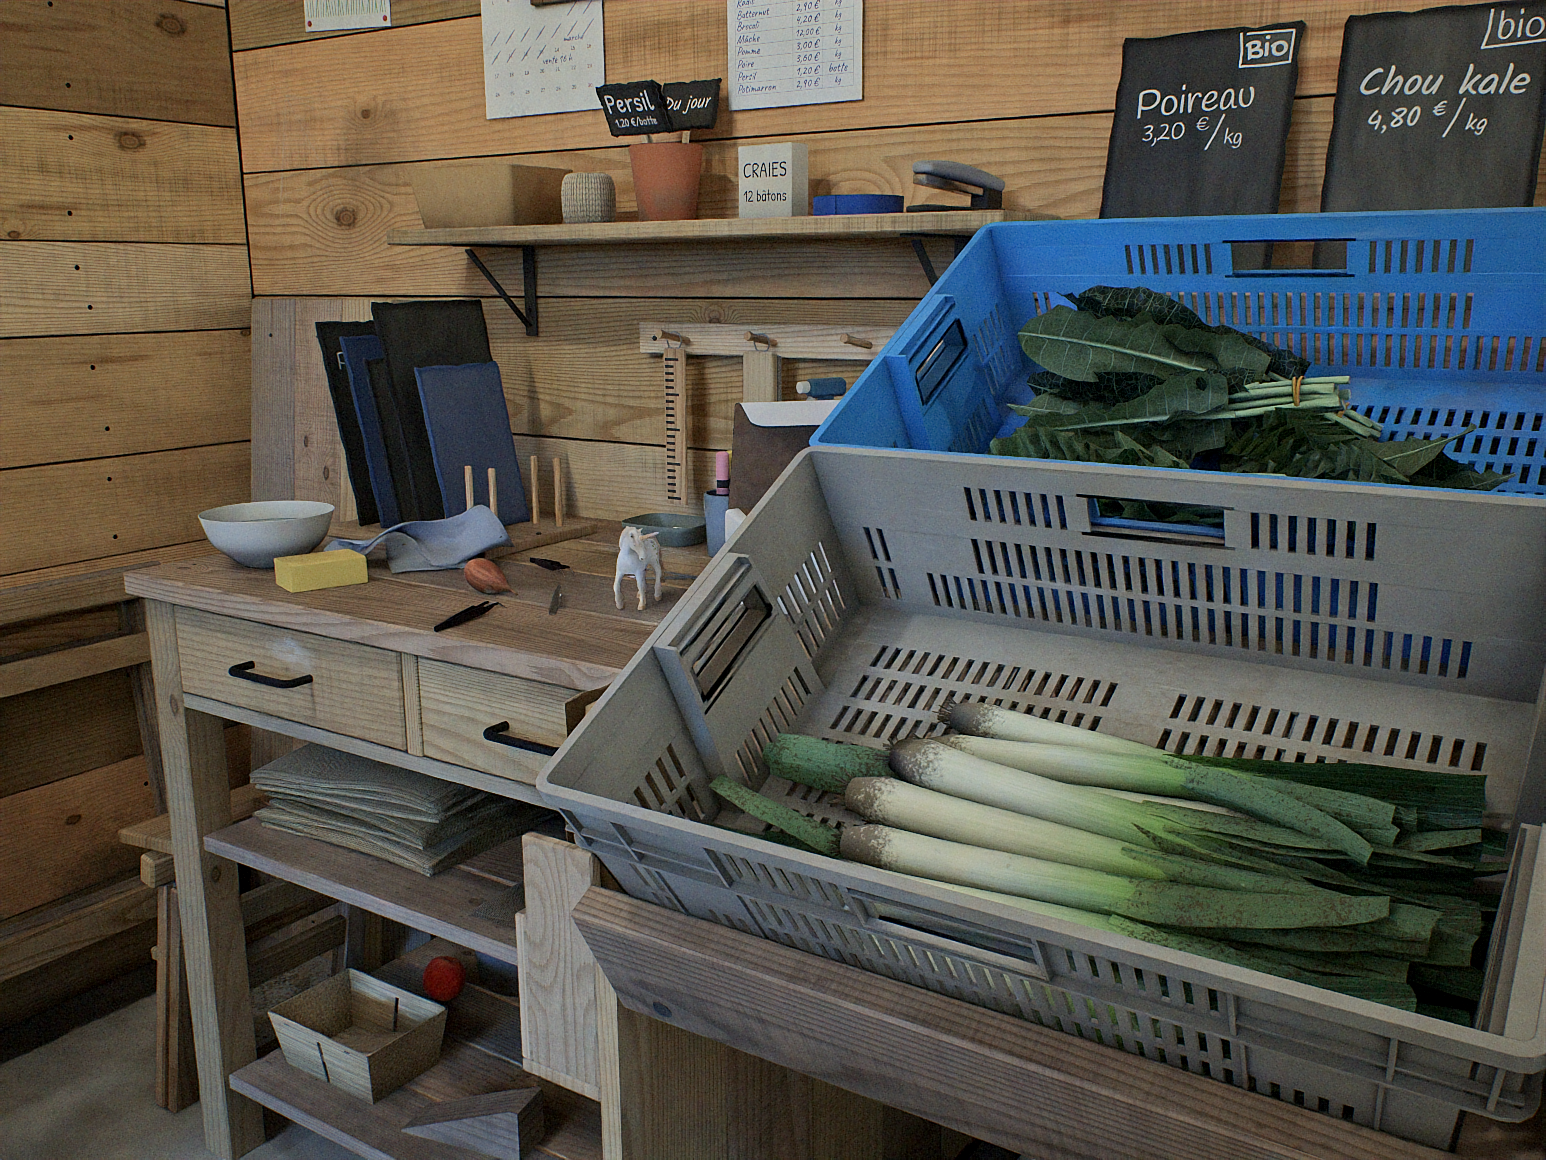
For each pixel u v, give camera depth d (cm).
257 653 165.5
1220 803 88.2
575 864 103.9
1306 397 111.1
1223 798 87.5
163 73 230.3
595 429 210.2
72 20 216.6
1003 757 97.9
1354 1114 70.8
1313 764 88.7
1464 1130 73.5
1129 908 82.1
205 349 242.9
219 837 180.9
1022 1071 79.2
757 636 105.5
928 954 86.2
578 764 93.1
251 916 204.0
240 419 250.6
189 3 232.8
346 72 225.3
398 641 147.4
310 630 155.6
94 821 236.0
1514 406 117.4
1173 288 131.1
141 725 236.8
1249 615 100.3
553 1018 108.7
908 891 74.9
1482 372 120.7
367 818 172.3
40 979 231.3
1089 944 69.5
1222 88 148.0
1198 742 98.3
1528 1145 72.0
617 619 149.4
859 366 182.3
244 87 240.1
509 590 160.4
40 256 216.6
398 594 161.8
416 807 168.4
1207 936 79.4
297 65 231.5
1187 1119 73.6
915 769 94.7
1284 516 94.1
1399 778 87.5
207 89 237.4
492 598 159.5
